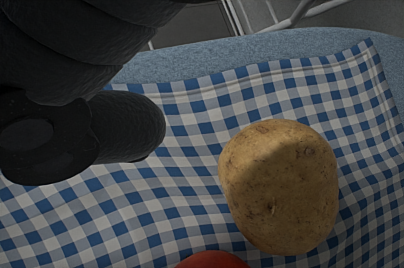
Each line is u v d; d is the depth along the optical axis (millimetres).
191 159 269
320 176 215
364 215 306
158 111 108
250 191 218
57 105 54
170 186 262
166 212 259
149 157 260
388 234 314
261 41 294
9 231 225
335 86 308
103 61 50
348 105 311
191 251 263
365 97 317
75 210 239
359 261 303
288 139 217
